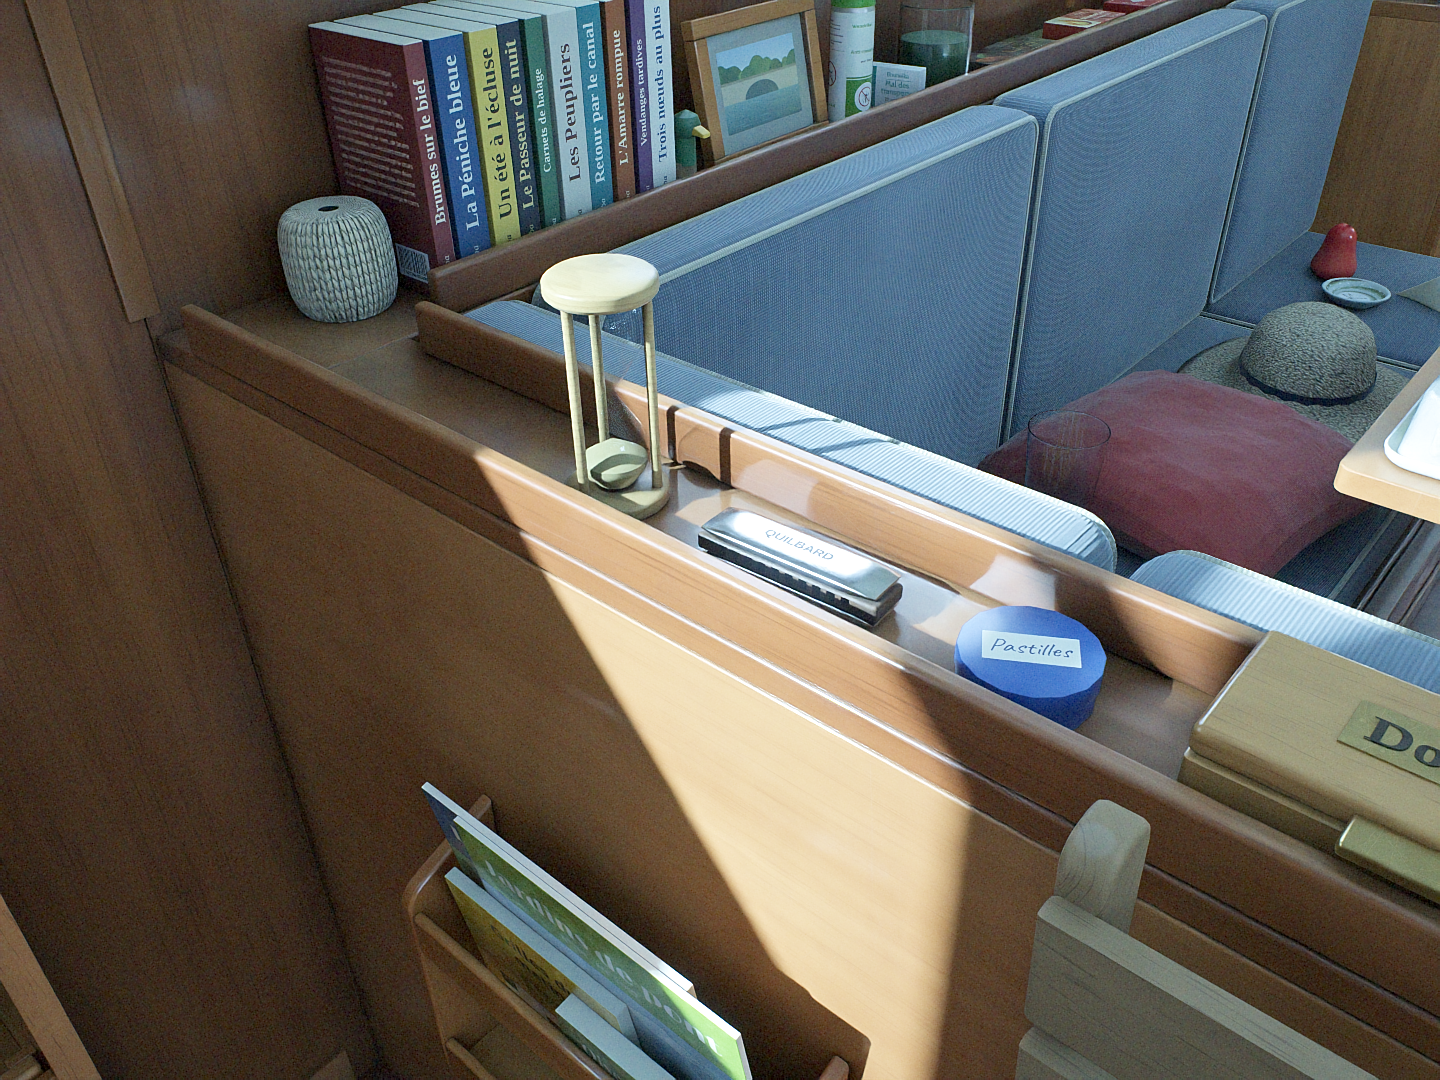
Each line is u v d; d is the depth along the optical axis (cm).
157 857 98.0
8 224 72.6
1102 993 34.9
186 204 80.4
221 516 88.5
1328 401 148.8
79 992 97.0
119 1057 102.6
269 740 102.5
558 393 70.0
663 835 64.4
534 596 62.4
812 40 112.4
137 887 97.6
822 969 59.5
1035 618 50.0
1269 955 39.8
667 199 95.2
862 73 118.1
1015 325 135.8
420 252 84.2
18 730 84.8
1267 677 42.1
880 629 53.2
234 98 80.2
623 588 56.4
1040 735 42.6
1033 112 123.4
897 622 53.6
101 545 84.5
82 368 79.1
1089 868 34.2
